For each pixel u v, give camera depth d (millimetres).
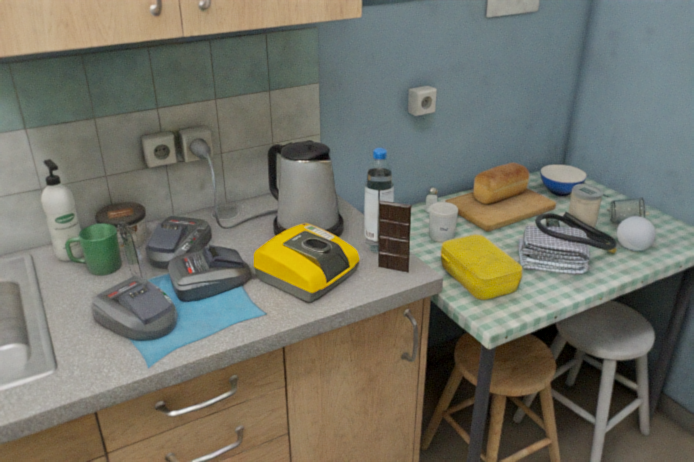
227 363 1214
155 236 1464
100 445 1198
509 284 1593
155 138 1537
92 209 1573
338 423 1512
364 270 1443
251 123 1687
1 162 1425
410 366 1555
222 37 1556
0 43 1068
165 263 1443
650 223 1780
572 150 2346
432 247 1828
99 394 1102
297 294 1343
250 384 1320
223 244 1551
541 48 2092
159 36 1189
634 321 2006
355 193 1965
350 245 1421
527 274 1698
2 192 1453
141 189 1613
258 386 1334
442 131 2033
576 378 2425
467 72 1981
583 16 2125
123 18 1145
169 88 1540
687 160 1951
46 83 1402
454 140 2074
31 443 1122
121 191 1590
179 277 1322
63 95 1430
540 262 1700
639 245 1774
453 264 1659
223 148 1677
